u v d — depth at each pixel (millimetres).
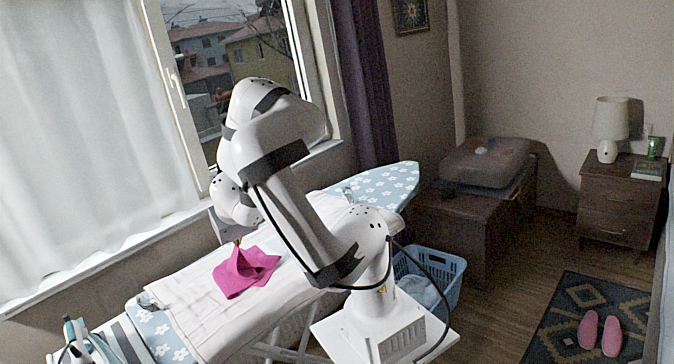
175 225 1214
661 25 1534
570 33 1857
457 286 1739
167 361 692
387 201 1199
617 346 1325
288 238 465
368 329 594
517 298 1772
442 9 2309
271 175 443
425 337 624
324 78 1694
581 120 2004
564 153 2156
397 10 1924
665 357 778
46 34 800
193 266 1018
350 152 1858
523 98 2211
